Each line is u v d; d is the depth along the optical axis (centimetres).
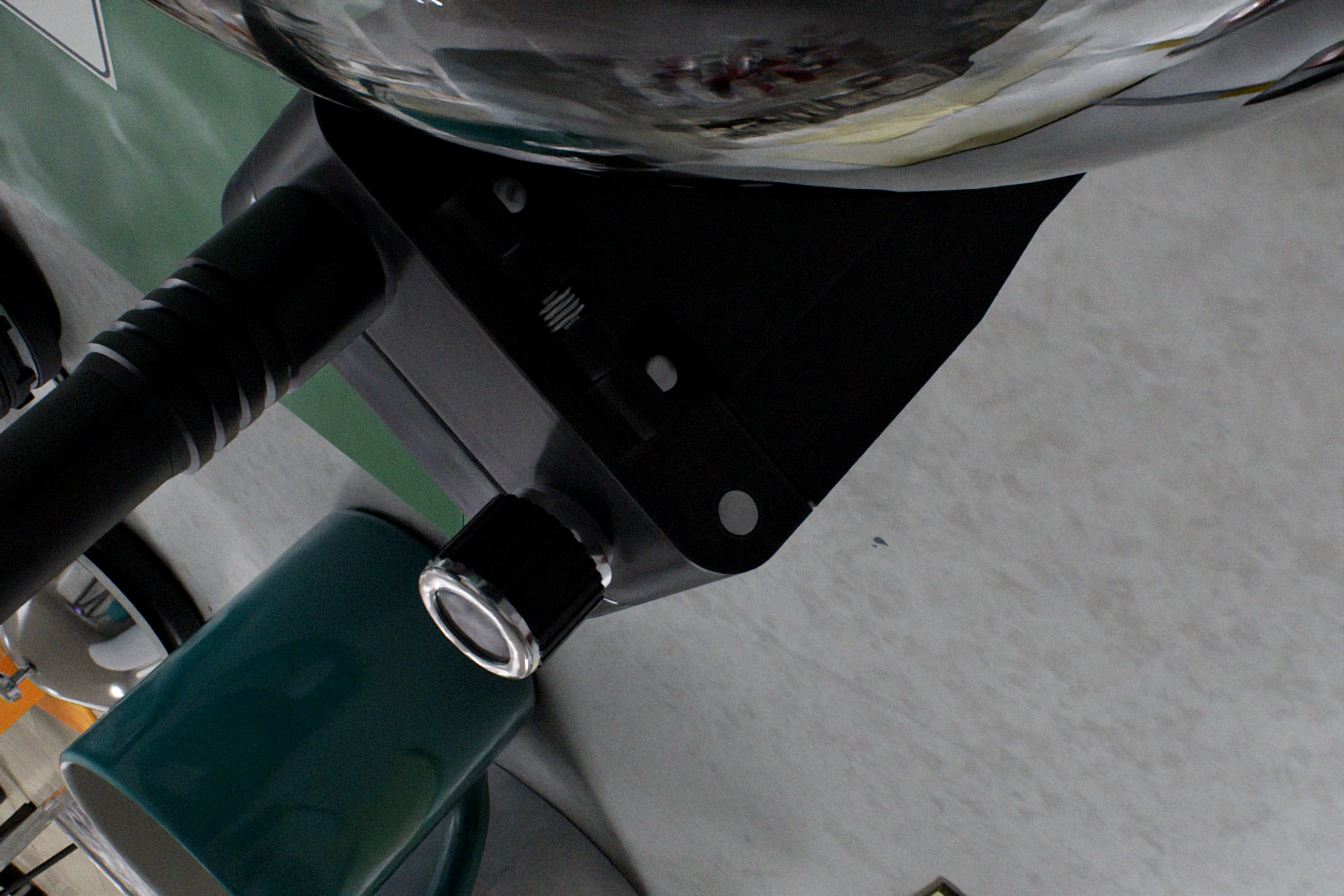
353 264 15.8
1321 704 28.2
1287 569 26.7
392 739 43.6
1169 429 26.4
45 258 50.1
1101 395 26.8
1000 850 37.9
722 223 16.4
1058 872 36.9
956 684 34.6
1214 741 30.6
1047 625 31.5
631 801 48.9
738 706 41.1
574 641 44.4
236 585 58.1
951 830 38.6
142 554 61.2
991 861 38.4
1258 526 26.5
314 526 47.5
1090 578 29.9
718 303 16.2
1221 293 24.0
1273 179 22.3
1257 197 22.6
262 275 15.4
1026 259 26.0
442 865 50.0
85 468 14.5
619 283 15.8
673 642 41.0
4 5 32.5
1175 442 26.5
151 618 61.7
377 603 44.5
